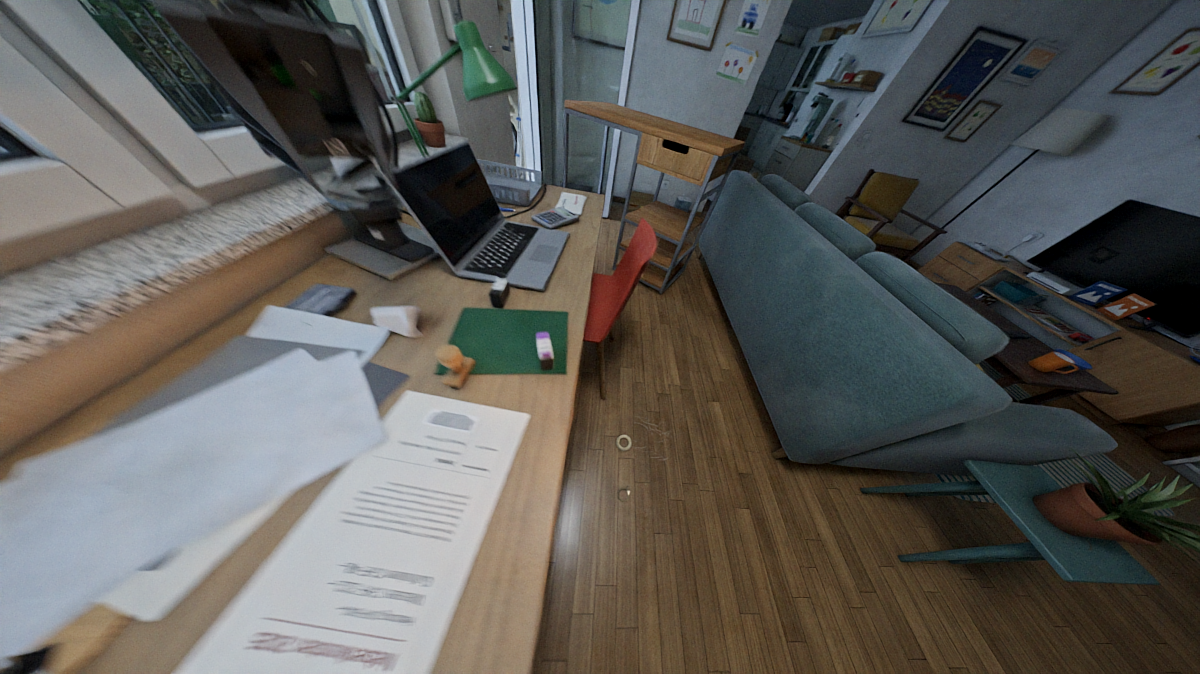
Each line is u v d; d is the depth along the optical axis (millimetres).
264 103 236
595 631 740
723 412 1317
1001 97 2308
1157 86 1904
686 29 2061
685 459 1121
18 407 302
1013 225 2488
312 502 307
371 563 280
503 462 368
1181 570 1141
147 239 408
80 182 357
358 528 297
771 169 3466
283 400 374
